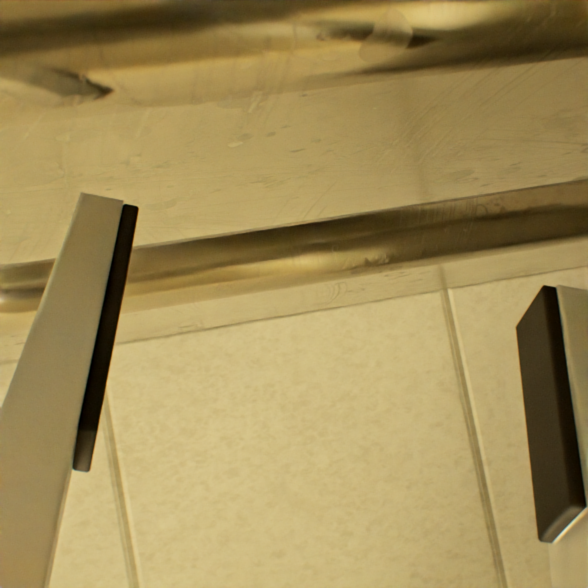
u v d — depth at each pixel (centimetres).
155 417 56.3
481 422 60.3
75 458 11.5
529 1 12.7
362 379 59.1
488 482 59.9
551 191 35.1
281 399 57.9
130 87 12.3
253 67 12.5
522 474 60.4
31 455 10.5
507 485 60.1
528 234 35.3
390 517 58.3
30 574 9.7
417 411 59.5
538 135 18.7
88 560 54.5
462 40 13.0
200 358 57.3
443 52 13.3
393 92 14.3
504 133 18.0
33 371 11.1
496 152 19.5
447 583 58.5
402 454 59.0
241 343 57.9
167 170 16.2
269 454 57.3
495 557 59.3
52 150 14.0
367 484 58.3
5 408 10.7
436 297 60.8
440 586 58.4
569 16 13.0
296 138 15.7
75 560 54.3
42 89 11.9
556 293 13.8
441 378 60.1
